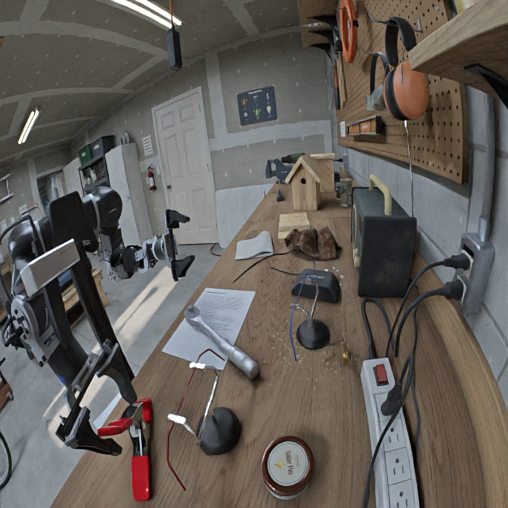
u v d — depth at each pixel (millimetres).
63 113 2361
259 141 2807
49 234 396
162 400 335
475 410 137
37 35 679
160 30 1686
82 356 211
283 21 1980
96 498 162
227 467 232
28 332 153
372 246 429
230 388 348
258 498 190
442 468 122
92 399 1242
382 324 388
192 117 2972
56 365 176
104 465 214
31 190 3070
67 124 2875
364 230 427
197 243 3713
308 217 1033
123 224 3640
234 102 2712
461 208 255
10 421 754
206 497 195
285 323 465
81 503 143
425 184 401
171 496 193
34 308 165
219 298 589
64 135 3301
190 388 356
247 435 271
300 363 367
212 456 247
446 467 118
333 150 2414
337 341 389
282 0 1549
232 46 2421
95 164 3921
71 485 161
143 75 2637
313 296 508
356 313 438
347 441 227
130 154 3306
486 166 152
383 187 434
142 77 2692
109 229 610
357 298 479
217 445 250
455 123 213
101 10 973
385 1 327
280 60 2329
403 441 170
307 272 548
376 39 481
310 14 1049
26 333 150
